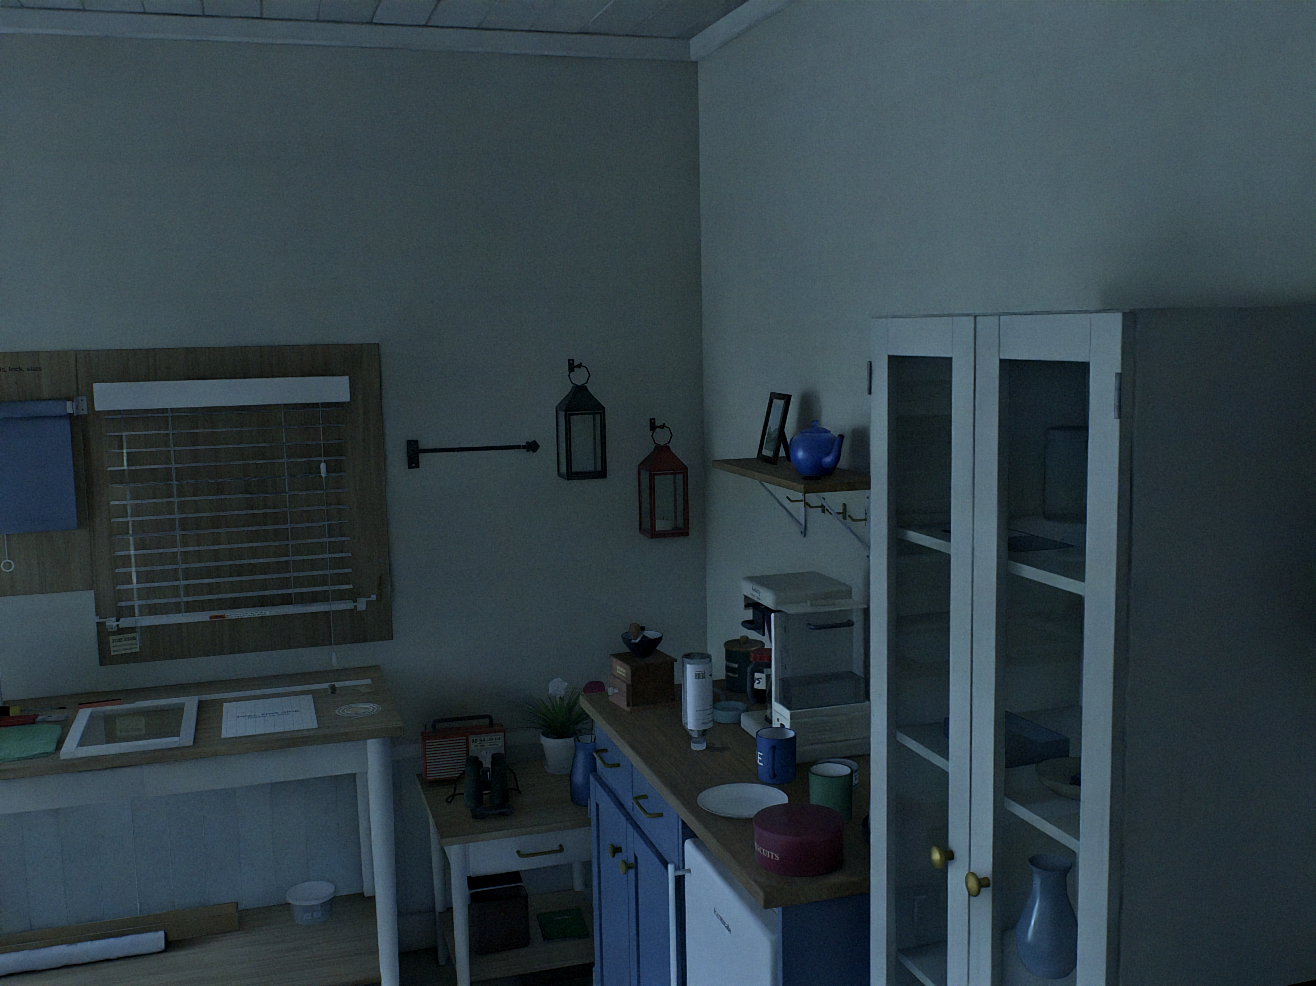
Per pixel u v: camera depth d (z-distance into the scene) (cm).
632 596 387.5
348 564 360.1
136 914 355.3
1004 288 230.3
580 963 339.8
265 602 354.7
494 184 361.3
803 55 305.3
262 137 342.0
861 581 292.0
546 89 362.5
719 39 347.9
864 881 211.1
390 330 357.5
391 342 358.0
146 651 347.0
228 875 361.5
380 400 357.5
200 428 344.5
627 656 309.8
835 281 295.9
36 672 340.8
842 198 290.0
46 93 325.8
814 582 276.2
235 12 329.9
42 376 331.7
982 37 232.3
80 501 337.8
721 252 365.1
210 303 342.9
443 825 329.3
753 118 336.9
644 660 305.8
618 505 382.9
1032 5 217.4
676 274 379.9
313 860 368.1
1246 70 172.4
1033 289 221.8
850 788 232.8
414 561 366.9
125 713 324.9
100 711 322.9
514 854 328.9
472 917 344.3
